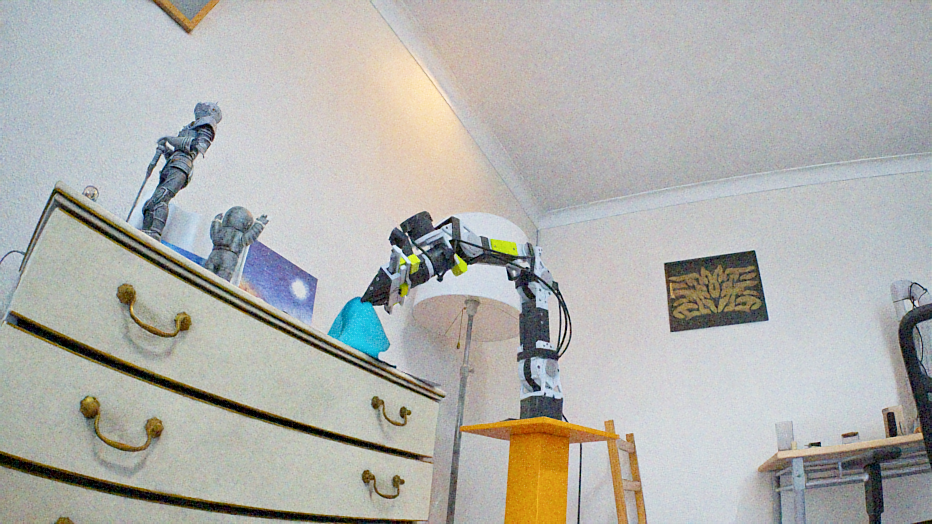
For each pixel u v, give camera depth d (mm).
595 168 2441
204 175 851
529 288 1093
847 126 1855
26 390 242
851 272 1929
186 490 382
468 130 2130
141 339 365
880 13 1246
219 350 457
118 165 650
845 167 2110
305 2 1142
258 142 1001
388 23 1556
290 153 1104
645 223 2592
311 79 1180
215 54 858
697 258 2333
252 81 974
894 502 1437
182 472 383
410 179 1645
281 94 1071
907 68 1434
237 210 541
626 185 2551
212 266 515
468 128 2139
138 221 533
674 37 1613
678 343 2213
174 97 764
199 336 433
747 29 1506
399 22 1605
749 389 1959
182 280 418
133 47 648
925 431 716
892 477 1427
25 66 429
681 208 2527
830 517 1553
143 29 662
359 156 1380
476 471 1833
